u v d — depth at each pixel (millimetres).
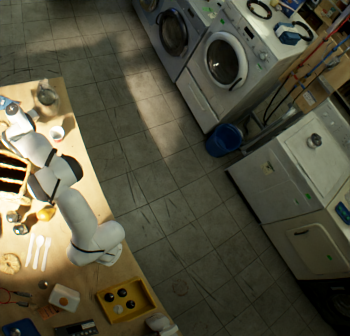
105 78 2634
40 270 737
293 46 1956
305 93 1988
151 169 2130
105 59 2807
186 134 2539
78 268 821
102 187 1838
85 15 3140
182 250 1669
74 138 1311
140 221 1745
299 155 1734
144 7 3192
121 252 962
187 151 2401
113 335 621
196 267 1586
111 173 1959
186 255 1644
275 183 1844
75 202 674
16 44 2417
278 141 1798
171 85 2923
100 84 2557
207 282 1505
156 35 3101
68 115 1393
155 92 2769
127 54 2987
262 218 1980
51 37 2690
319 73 1747
